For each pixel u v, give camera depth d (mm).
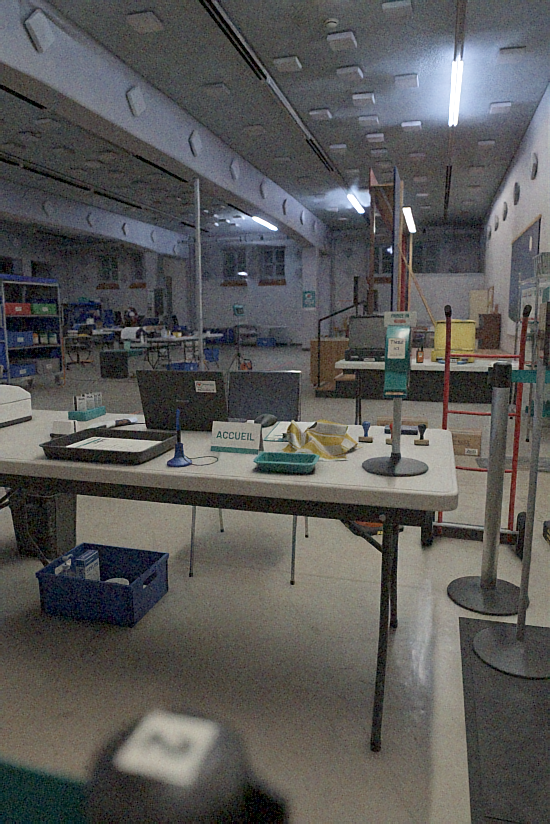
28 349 9590
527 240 8633
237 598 2285
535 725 1539
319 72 6999
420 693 1694
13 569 2545
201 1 5082
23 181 12504
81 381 9989
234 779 220
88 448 1528
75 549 2367
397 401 1457
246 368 9959
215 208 15601
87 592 2093
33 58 5158
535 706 1617
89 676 1781
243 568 2559
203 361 9831
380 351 4799
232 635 2017
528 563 1819
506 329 11029
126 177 12309
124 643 1966
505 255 11608
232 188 10322
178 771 216
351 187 13441
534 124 8372
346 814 1273
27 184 12797
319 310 20194
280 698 1678
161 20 5701
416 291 17086
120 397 7984
